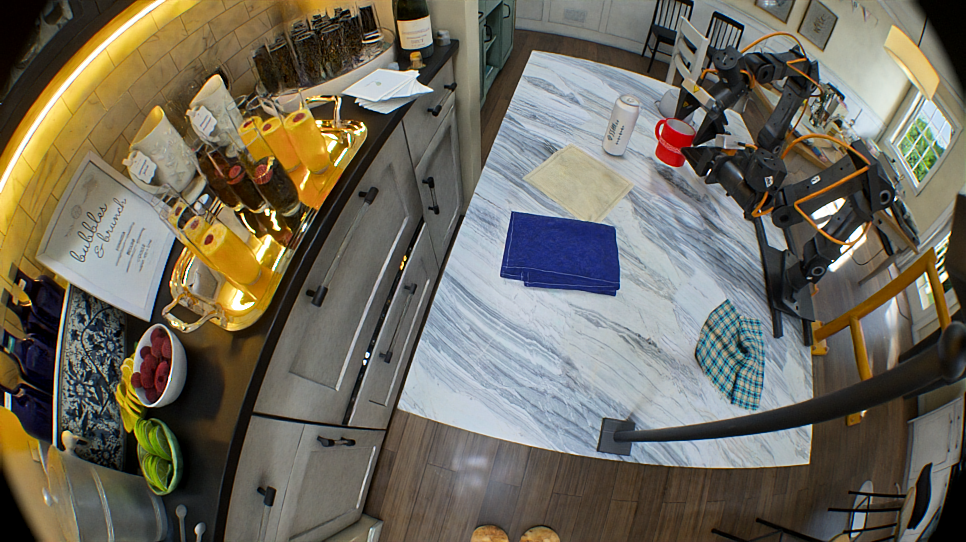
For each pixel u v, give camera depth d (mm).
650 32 2357
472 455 1118
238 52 612
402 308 1032
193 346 376
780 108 548
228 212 495
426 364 536
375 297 794
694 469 1030
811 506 781
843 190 298
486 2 1361
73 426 150
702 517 918
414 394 512
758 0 1461
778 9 1398
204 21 434
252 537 352
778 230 673
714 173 514
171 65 411
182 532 222
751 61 421
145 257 399
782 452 411
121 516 136
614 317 570
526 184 718
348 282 657
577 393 509
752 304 572
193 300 400
